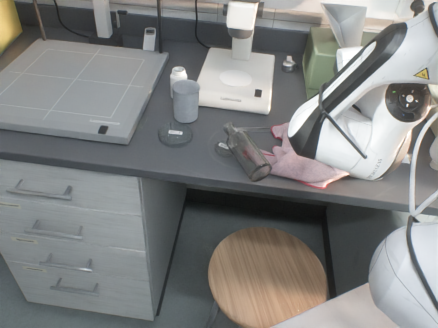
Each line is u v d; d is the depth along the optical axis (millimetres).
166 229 1430
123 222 1037
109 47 1249
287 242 1076
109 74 1117
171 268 1693
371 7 1206
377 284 356
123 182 931
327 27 1315
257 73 1138
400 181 880
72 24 1391
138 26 1362
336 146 587
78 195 987
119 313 1402
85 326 1481
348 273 1414
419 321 328
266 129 991
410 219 375
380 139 571
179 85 992
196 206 1974
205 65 1159
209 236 1835
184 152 918
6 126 929
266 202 1928
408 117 541
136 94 1044
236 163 898
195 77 1190
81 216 1044
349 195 838
